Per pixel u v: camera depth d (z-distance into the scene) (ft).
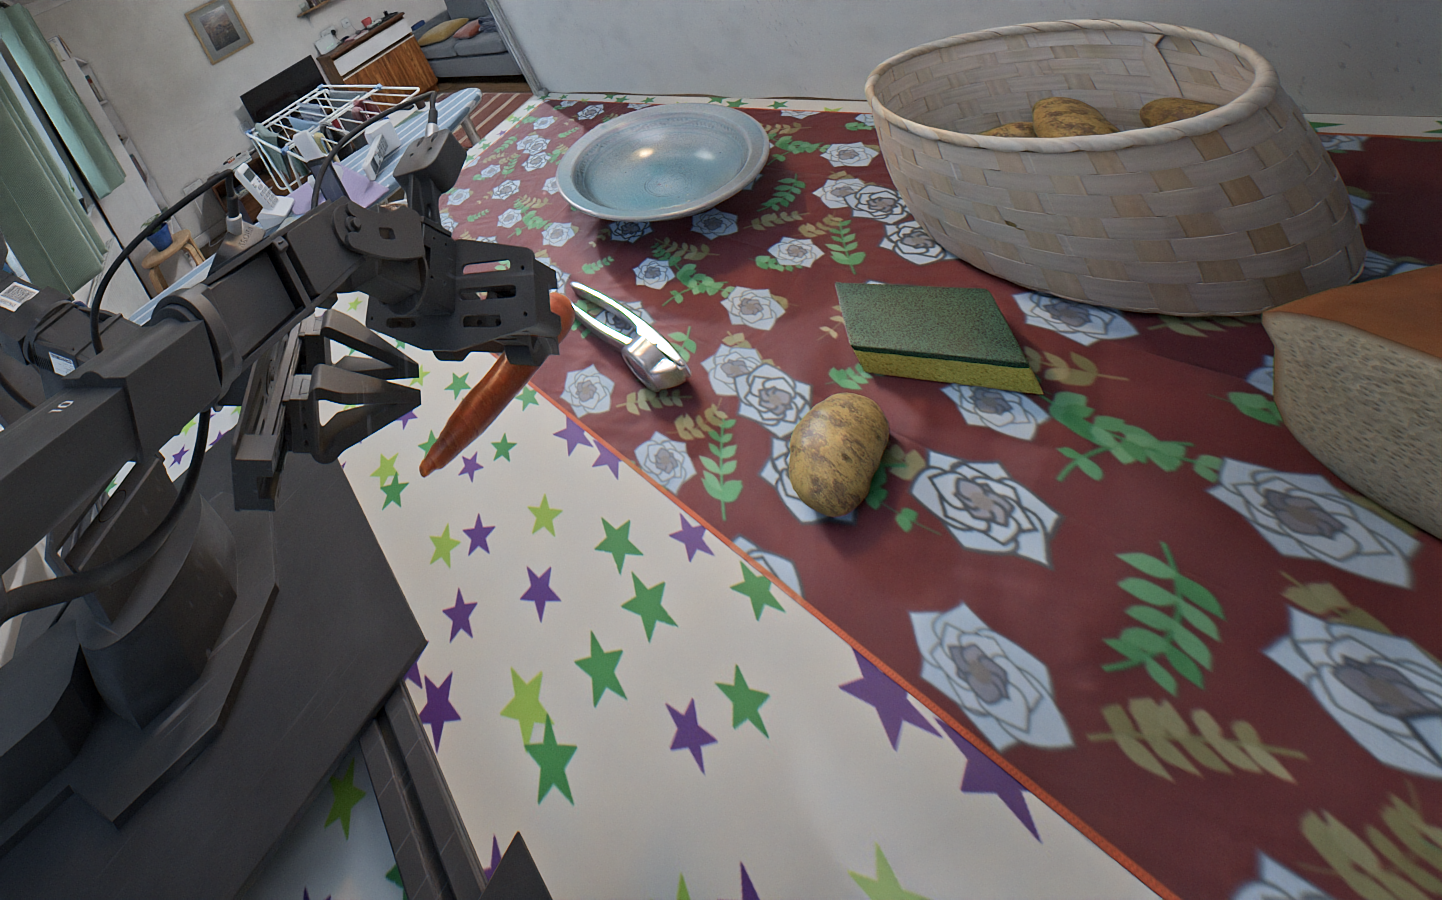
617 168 2.675
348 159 4.877
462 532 1.527
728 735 0.978
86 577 0.461
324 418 2.198
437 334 1.024
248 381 1.033
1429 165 1.230
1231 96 1.331
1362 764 0.707
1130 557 0.942
